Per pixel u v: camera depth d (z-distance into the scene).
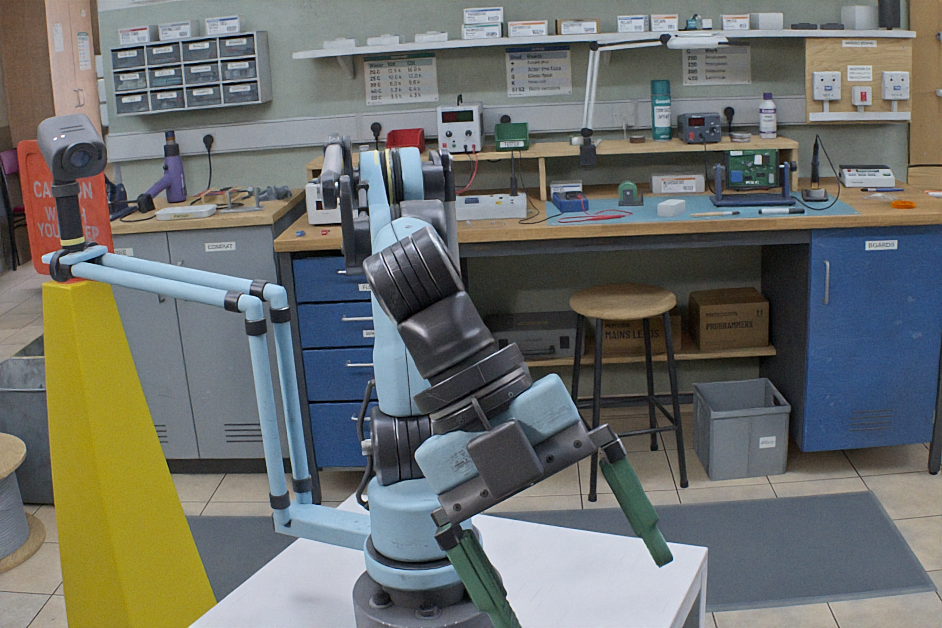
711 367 3.630
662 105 3.214
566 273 3.552
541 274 3.556
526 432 0.575
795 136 3.395
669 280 3.547
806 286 2.897
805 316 2.923
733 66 3.332
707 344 3.351
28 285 6.235
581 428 0.574
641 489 0.582
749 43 3.308
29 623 2.428
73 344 1.684
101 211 1.630
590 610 1.035
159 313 3.132
